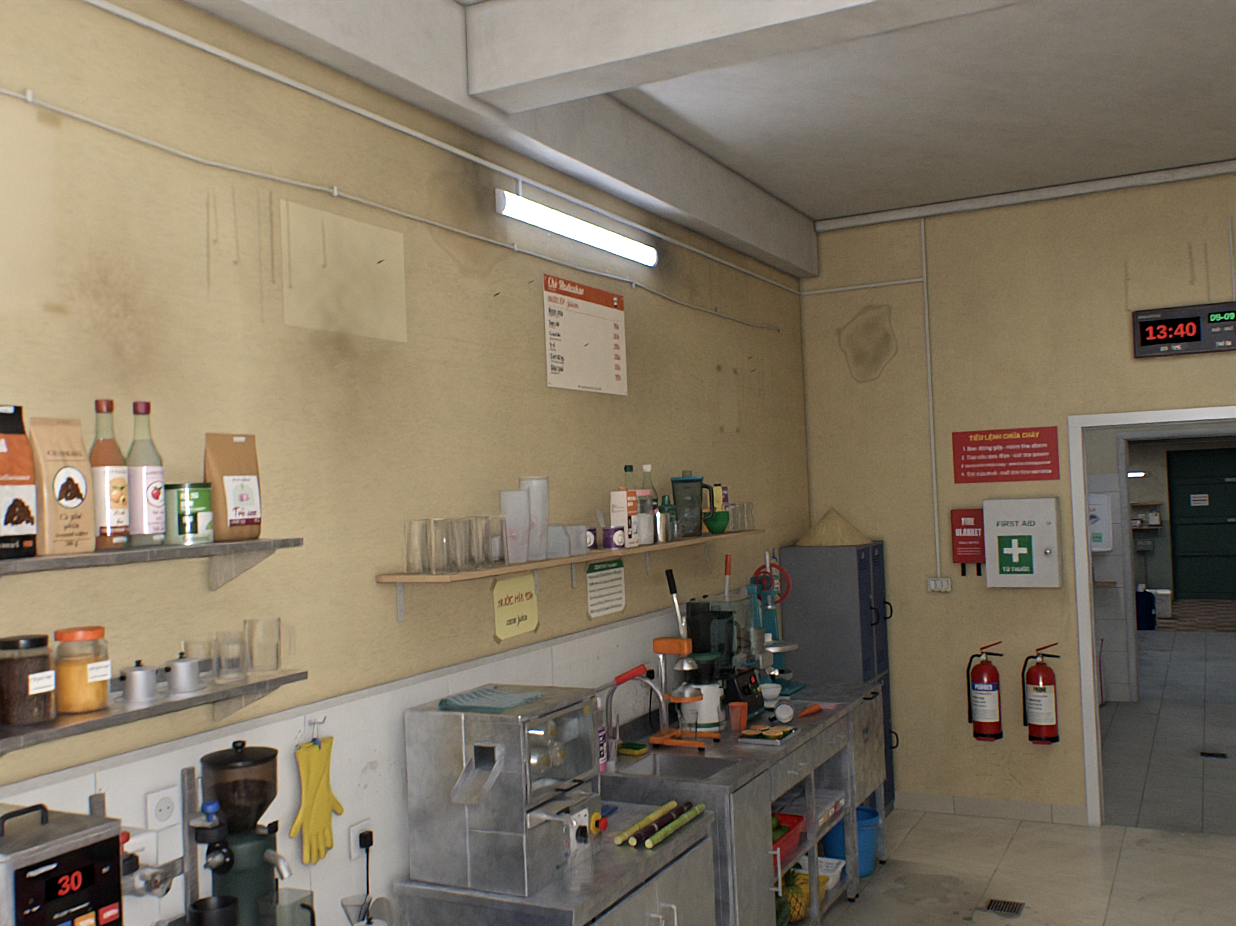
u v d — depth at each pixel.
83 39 2.418
